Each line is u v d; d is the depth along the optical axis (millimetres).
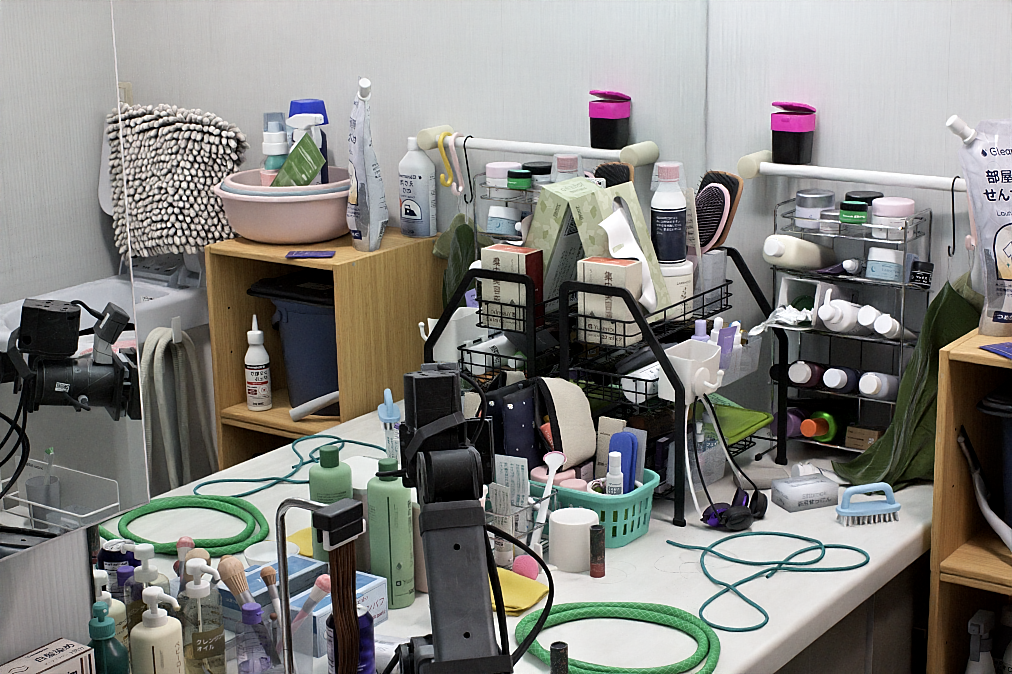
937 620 2765
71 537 2089
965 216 2955
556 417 2782
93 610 2061
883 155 3017
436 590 1746
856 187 3059
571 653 2345
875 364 3113
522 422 2770
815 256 3016
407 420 1879
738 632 2398
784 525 2786
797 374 2995
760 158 3097
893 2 2946
